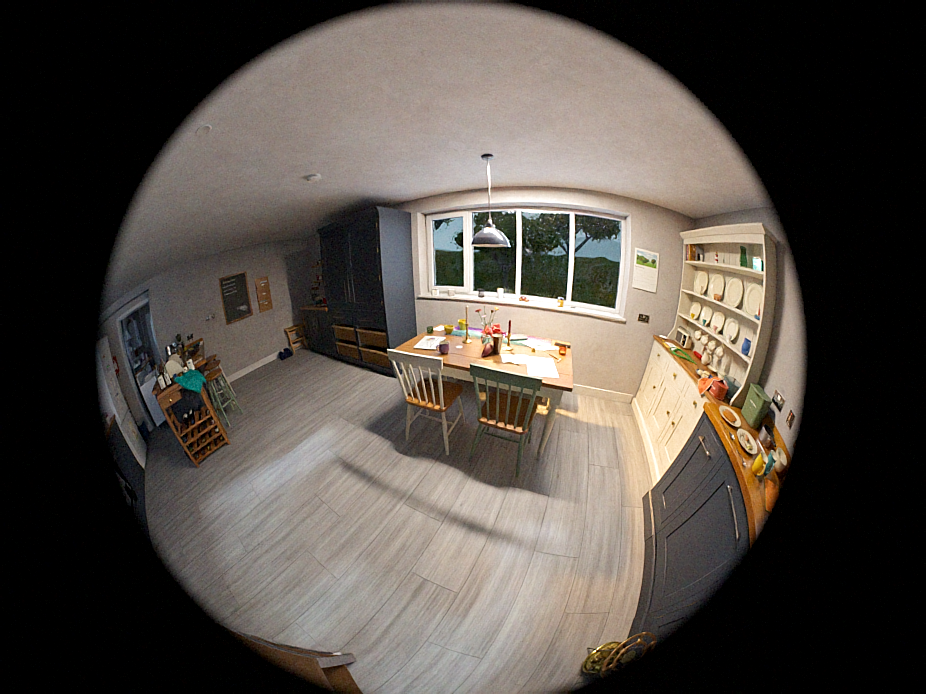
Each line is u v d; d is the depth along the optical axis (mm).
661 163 530
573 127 613
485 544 989
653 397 1557
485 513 1198
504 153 1125
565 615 441
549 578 705
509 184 1797
